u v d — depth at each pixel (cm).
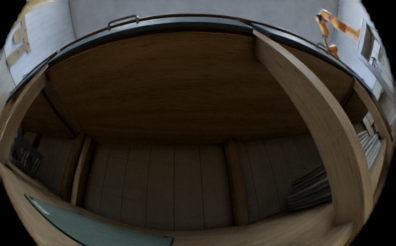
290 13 157.0
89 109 46.8
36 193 12.0
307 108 15.6
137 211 47.8
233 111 51.9
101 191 51.4
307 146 69.9
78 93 39.4
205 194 55.7
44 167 48.8
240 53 33.5
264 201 50.7
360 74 96.6
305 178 31.6
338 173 7.8
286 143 73.0
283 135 70.5
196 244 20.2
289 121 59.5
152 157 68.1
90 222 19.8
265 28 33.6
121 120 53.4
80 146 64.8
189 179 60.8
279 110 52.5
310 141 72.4
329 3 84.5
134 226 37.7
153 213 48.1
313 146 69.3
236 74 39.0
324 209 13.0
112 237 15.1
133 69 35.9
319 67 33.3
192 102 47.6
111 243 11.6
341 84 37.3
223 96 45.9
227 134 64.4
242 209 44.0
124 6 154.9
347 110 55.2
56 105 44.8
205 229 43.7
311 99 14.6
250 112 52.8
